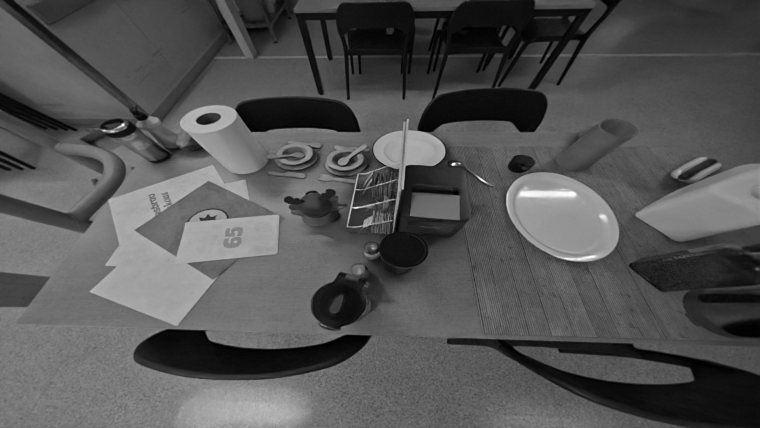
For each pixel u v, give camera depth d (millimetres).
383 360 1098
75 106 1862
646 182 752
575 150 730
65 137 2004
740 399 479
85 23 1541
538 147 846
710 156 1726
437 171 614
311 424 984
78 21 1506
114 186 1248
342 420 988
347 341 577
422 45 2739
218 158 736
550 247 634
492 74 2377
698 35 2717
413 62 2538
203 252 655
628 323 539
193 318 568
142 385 1068
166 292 602
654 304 560
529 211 696
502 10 1512
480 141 872
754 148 1758
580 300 568
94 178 1747
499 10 1512
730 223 532
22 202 965
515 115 1045
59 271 639
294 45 2811
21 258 1416
